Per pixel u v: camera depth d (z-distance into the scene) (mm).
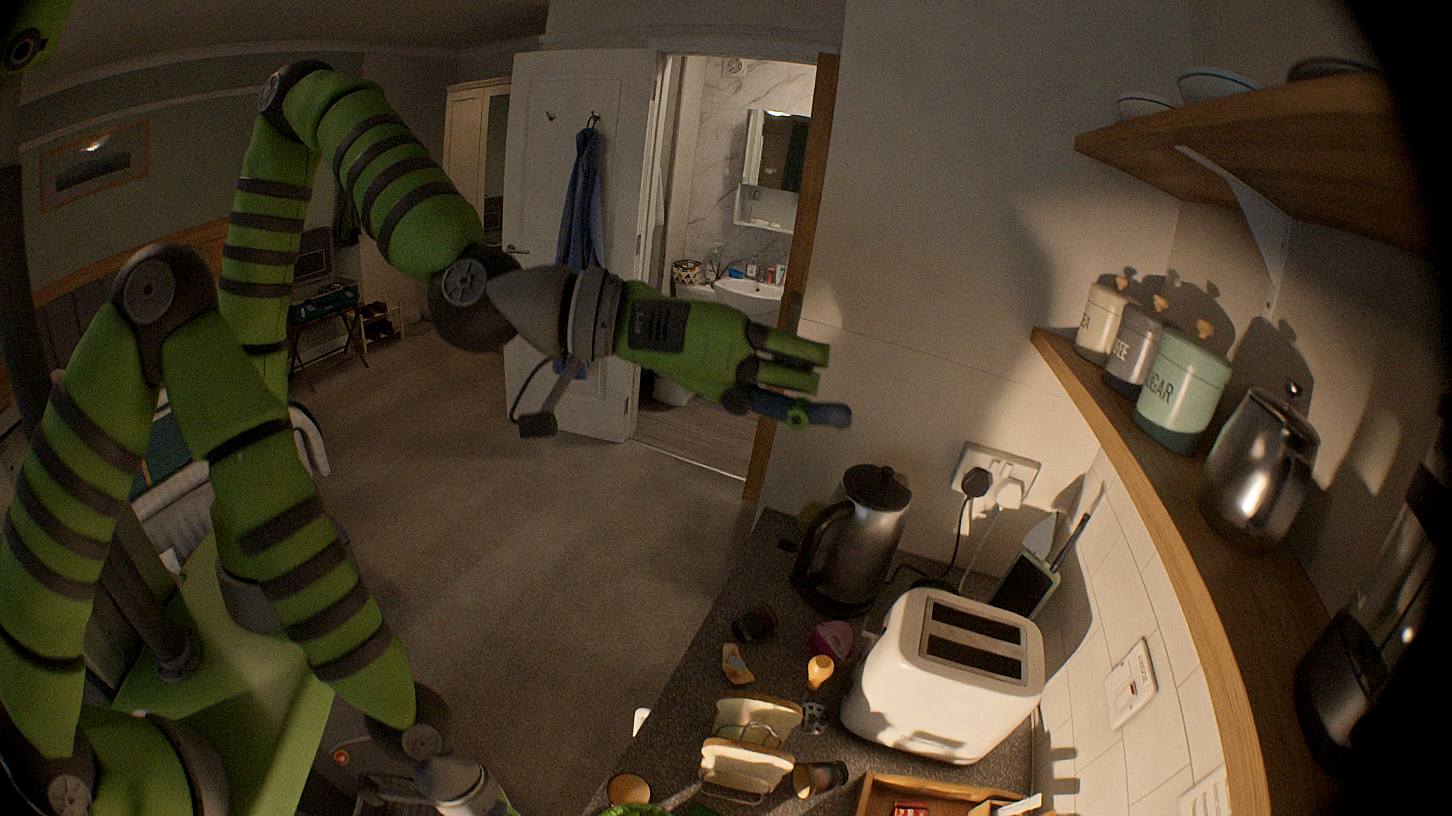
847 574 707
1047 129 526
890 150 653
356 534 1819
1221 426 332
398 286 3801
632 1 1813
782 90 2628
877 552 685
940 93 581
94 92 750
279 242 376
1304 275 181
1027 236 608
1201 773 152
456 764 283
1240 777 55
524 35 2976
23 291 102
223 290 350
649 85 1914
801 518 906
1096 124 480
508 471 2412
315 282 2900
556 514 2185
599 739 1259
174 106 1379
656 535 2149
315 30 1882
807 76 2529
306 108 304
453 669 1381
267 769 249
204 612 366
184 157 1615
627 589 1849
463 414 2829
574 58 1900
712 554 2079
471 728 1201
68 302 1047
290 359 2938
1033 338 642
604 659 1541
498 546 1947
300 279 2785
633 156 2075
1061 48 455
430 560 1798
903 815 405
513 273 302
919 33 551
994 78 531
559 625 1644
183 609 352
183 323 199
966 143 596
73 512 115
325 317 2741
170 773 144
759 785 454
